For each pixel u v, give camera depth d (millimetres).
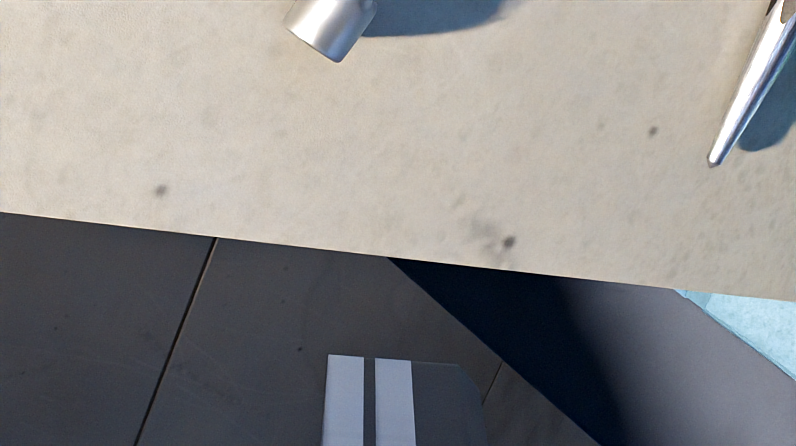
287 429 1667
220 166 328
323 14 310
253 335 1583
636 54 376
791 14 386
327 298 1613
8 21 287
